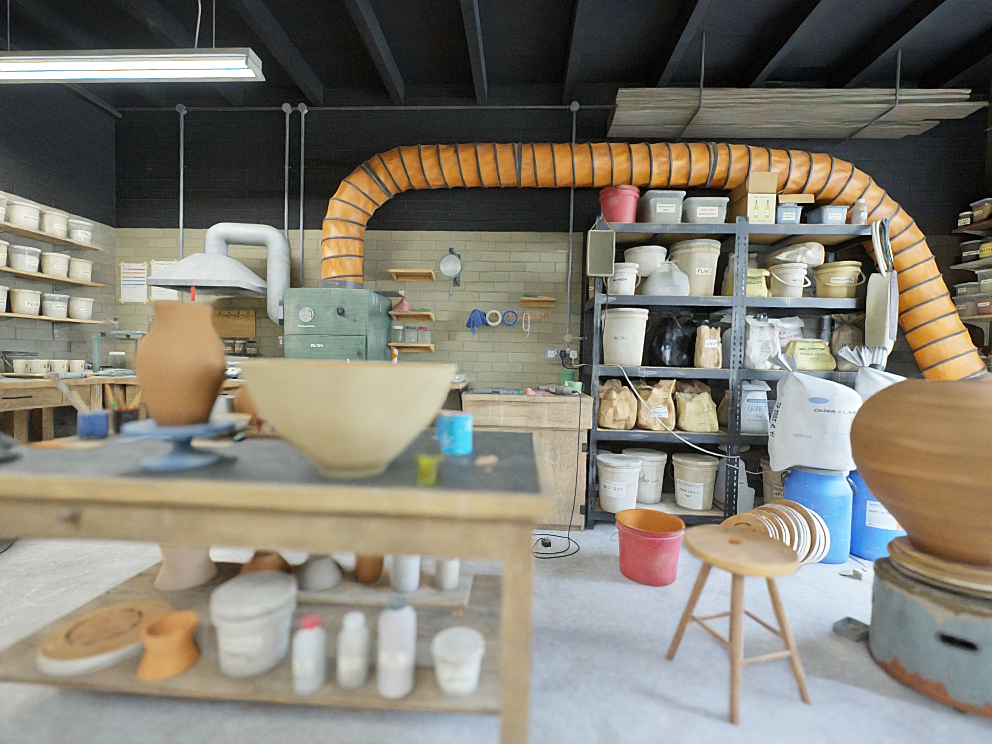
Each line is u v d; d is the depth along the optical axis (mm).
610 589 2045
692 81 3121
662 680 1466
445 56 2925
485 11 2538
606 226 2706
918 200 3072
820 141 3094
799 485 2434
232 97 3199
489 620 1447
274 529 1025
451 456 1331
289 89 3284
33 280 2832
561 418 2673
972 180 3049
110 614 1370
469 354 3273
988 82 3024
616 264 2736
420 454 1348
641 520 2357
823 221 2675
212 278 2804
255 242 3013
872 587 1610
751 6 2457
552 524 2740
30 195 2802
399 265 3281
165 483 990
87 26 2732
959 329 2643
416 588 1595
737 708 1297
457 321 3270
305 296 2814
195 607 1480
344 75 3149
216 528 1032
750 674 1505
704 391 2945
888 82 3058
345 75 3149
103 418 1464
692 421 2750
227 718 1271
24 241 2775
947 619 1358
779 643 1677
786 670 1529
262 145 3308
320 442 979
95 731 1217
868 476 1527
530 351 3248
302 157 3271
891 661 1487
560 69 3027
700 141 3138
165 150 3350
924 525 1416
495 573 2171
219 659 1142
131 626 1313
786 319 2924
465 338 3271
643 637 1694
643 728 1272
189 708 1304
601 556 2390
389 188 2967
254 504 980
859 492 2435
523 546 991
